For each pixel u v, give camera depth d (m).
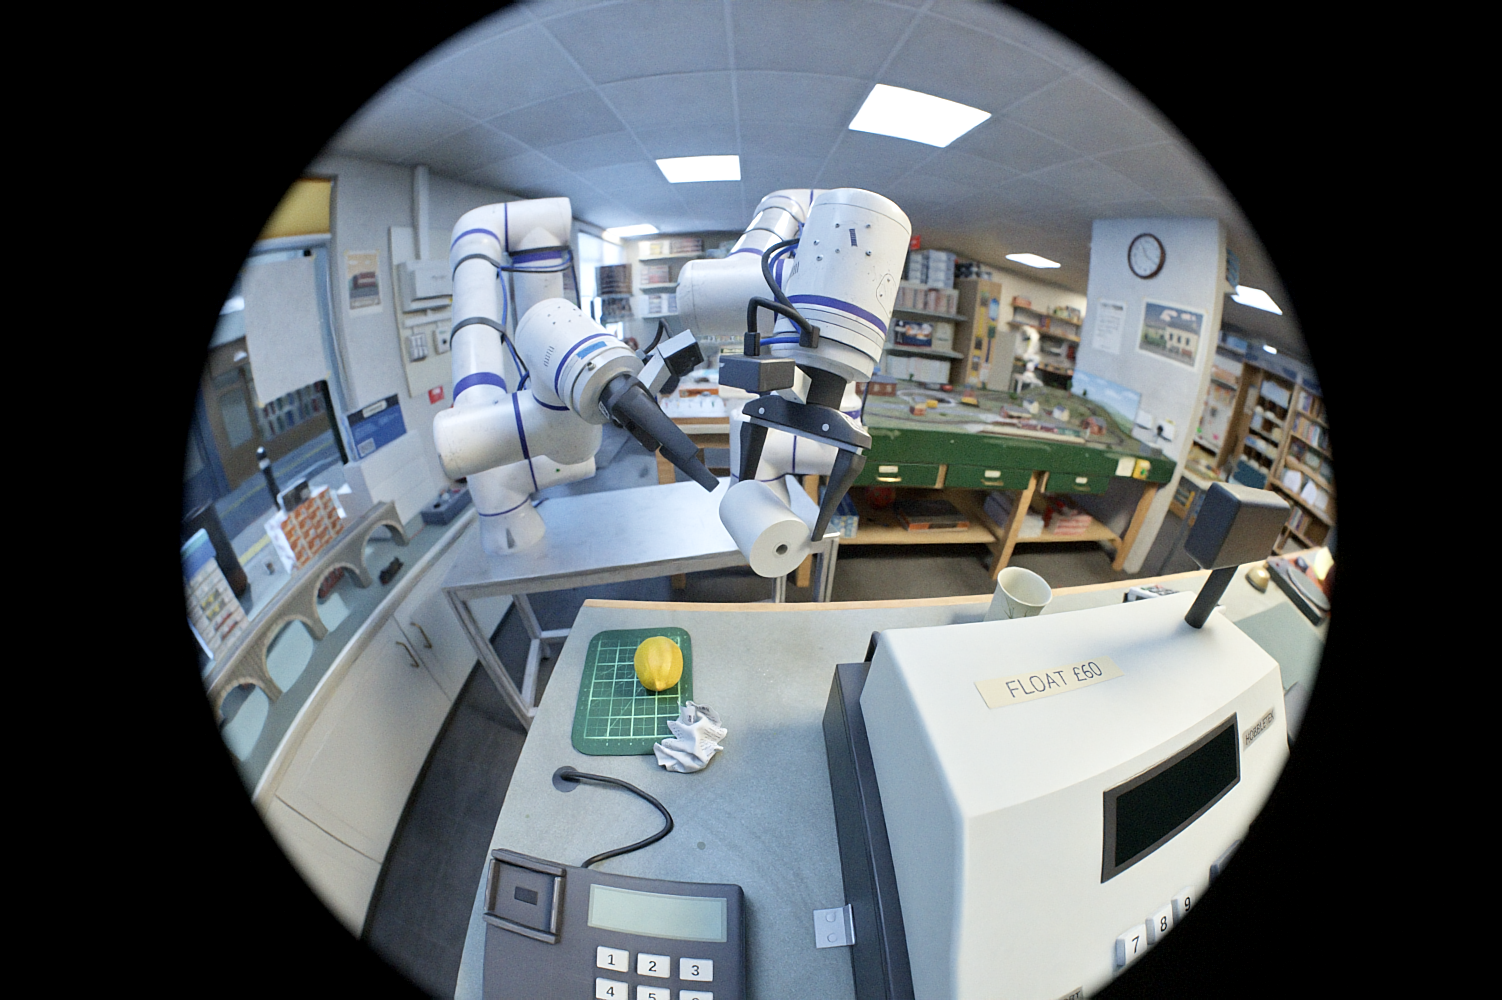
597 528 1.071
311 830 0.380
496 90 0.740
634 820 0.286
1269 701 0.122
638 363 0.420
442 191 1.364
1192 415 1.409
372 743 0.723
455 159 1.195
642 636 0.483
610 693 0.404
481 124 0.958
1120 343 1.904
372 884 0.486
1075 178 1.291
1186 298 1.233
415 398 1.648
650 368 0.408
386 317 1.298
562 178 2.000
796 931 0.205
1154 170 0.775
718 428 1.507
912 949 0.125
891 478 1.628
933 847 0.140
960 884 0.111
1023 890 0.104
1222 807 0.096
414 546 1.138
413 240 1.294
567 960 0.142
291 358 0.825
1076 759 0.139
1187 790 0.110
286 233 0.536
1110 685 0.179
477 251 0.522
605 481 3.039
